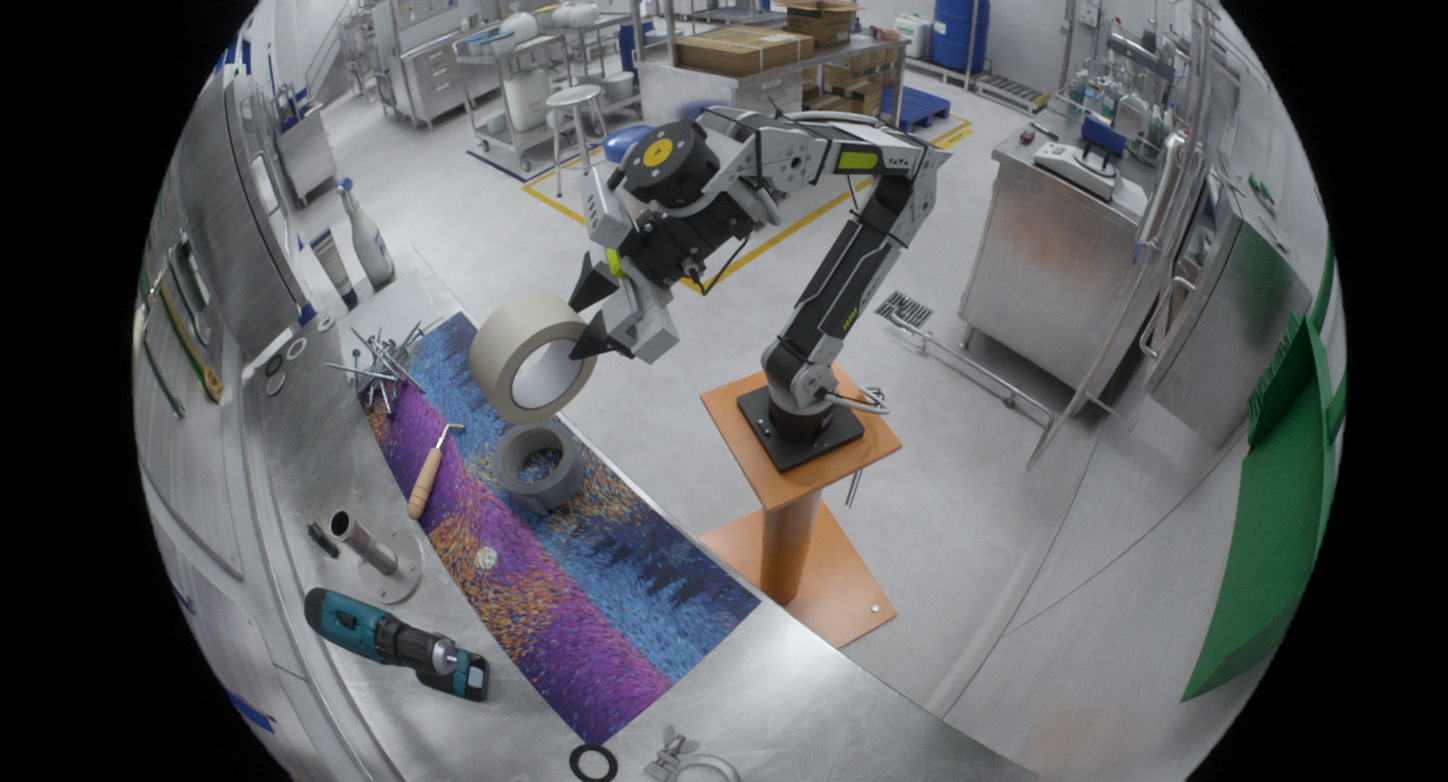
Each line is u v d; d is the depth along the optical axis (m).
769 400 0.750
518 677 0.470
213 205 0.547
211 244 0.587
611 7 5.070
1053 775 0.359
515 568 0.558
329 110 6.864
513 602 0.529
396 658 0.308
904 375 1.912
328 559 0.538
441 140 3.859
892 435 0.775
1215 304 0.419
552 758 0.407
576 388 0.502
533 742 0.418
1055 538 1.333
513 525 0.597
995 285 1.683
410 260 0.996
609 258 0.443
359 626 0.306
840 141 0.440
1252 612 0.174
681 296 2.227
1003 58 4.312
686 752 0.423
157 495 0.183
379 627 0.314
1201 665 0.207
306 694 0.317
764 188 0.400
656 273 0.438
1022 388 1.850
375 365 0.731
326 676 0.385
